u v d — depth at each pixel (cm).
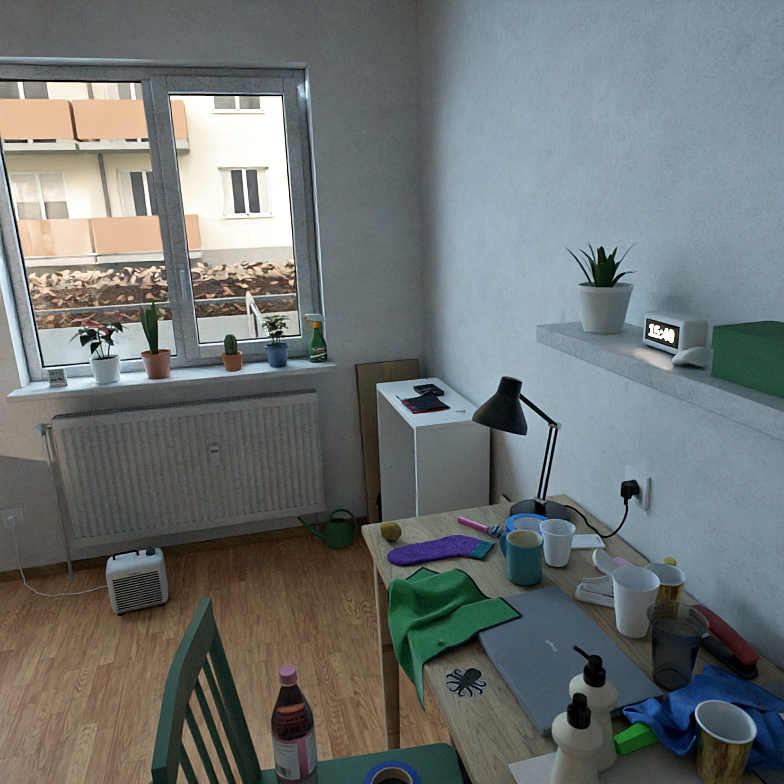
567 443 179.5
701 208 120.2
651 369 108.2
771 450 110.0
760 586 115.5
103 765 185.9
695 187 121.1
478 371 240.4
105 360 264.1
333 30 259.4
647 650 116.5
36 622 253.3
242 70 265.5
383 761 130.0
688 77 120.0
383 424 279.4
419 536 159.9
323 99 265.3
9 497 274.8
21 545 281.4
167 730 86.1
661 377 105.9
